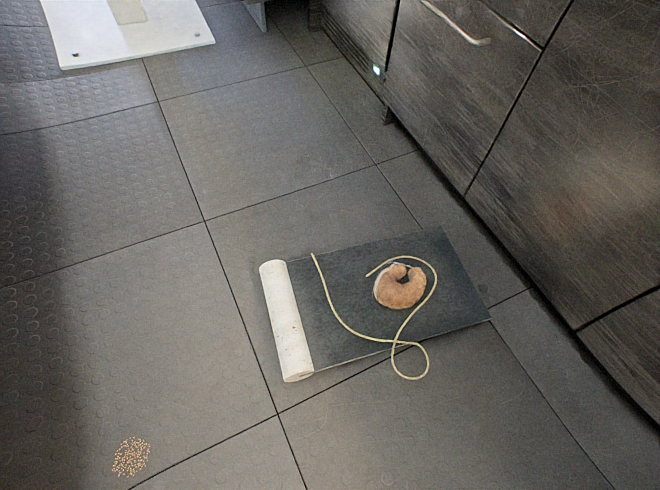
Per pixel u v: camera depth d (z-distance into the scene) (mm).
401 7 887
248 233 961
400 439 733
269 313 813
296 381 779
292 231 972
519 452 731
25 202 976
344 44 1326
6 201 974
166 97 1215
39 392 745
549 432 753
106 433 712
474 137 822
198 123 1161
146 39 1355
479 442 737
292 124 1181
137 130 1131
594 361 829
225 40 1398
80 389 750
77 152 1074
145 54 1314
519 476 710
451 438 738
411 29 883
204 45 1375
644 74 505
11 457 696
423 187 1074
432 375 800
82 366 772
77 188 1008
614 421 772
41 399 739
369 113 1228
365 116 1219
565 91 599
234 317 843
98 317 827
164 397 750
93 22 1386
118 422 723
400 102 1030
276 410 750
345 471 700
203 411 741
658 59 492
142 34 1369
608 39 526
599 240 637
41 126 1118
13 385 752
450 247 928
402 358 815
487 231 1002
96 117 1152
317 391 771
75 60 1268
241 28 1445
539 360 828
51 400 739
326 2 1208
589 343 734
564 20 566
